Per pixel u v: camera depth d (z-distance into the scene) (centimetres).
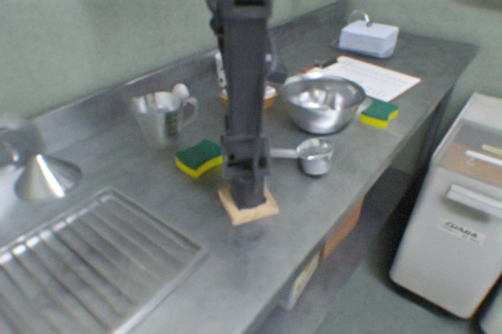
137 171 72.3
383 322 137.9
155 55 90.9
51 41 70.0
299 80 91.3
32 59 68.5
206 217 62.1
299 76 91.4
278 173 72.3
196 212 63.1
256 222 61.3
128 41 83.3
